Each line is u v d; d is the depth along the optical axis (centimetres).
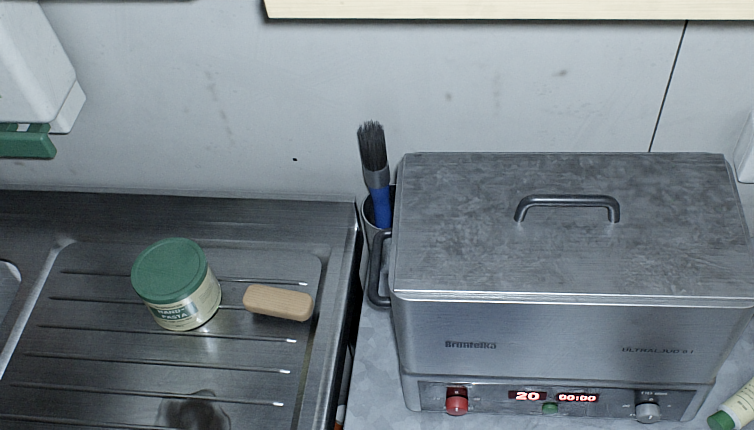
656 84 83.9
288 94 91.6
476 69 85.1
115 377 98.9
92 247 112.6
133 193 109.5
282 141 98.7
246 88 91.6
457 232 72.1
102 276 109.1
